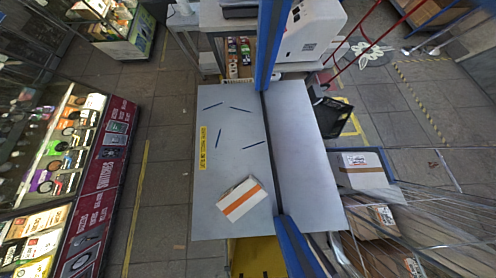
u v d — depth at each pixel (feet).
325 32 1.347
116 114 3.580
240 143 1.494
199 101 1.696
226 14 2.077
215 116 1.618
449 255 1.888
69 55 5.426
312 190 1.317
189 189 3.598
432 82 4.790
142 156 3.928
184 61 5.254
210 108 1.658
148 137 4.137
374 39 5.551
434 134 4.092
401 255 2.010
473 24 4.655
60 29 5.309
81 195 2.680
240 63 4.353
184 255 3.096
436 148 2.386
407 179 3.640
